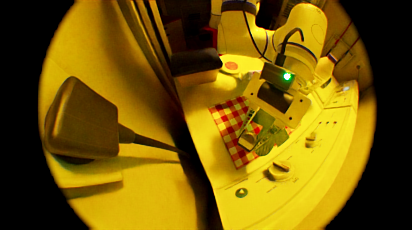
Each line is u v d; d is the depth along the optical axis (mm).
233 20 185
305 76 120
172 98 828
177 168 334
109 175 59
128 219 55
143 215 82
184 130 864
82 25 53
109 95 135
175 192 221
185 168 423
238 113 347
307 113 333
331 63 183
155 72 529
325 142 164
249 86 207
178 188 252
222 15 198
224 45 231
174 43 1538
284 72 90
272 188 156
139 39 324
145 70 378
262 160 273
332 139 149
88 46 80
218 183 250
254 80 199
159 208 125
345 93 253
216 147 301
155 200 132
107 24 124
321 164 120
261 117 335
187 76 336
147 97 328
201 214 270
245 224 97
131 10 201
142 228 60
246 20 167
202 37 1870
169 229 99
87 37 73
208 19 1910
